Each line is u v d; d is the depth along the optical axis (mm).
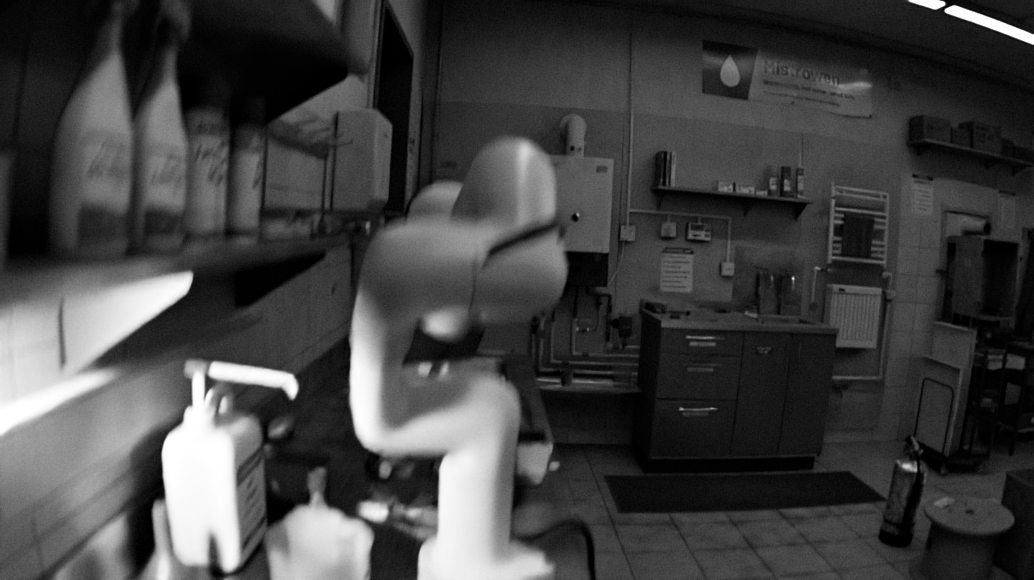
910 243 4296
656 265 4273
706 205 4238
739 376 3765
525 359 2462
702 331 3728
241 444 849
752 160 4211
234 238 889
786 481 3685
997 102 4196
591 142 4198
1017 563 2189
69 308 646
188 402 946
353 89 2174
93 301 645
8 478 498
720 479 3748
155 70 621
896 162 4211
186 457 799
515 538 986
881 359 4301
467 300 577
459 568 724
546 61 4183
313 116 1695
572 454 4186
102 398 692
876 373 4354
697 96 4206
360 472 1253
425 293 565
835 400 4369
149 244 609
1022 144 4227
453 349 904
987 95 4192
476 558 723
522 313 602
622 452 4249
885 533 2760
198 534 809
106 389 702
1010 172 4250
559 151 4203
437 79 4096
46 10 547
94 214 492
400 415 683
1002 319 3890
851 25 3989
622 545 2911
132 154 557
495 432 713
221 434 826
